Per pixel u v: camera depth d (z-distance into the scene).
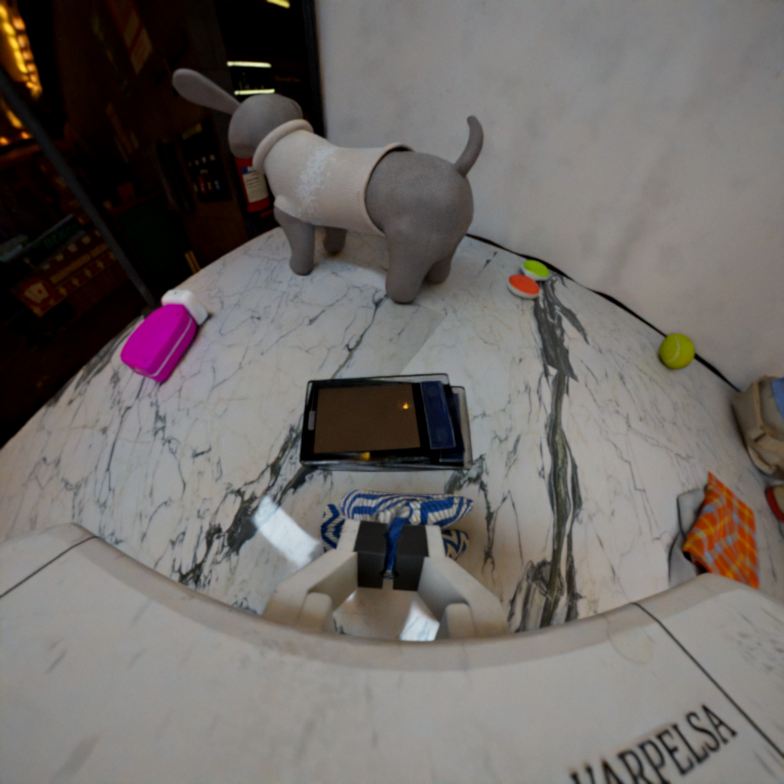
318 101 0.365
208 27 0.370
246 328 0.309
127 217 1.144
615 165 0.237
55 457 0.172
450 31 0.189
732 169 0.132
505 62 0.204
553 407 0.249
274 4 1.035
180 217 1.509
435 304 0.341
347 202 0.241
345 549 0.062
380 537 0.069
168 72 0.457
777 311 0.178
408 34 0.216
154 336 0.242
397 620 0.139
